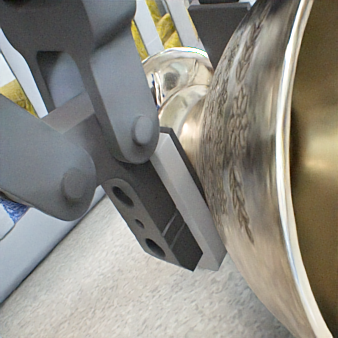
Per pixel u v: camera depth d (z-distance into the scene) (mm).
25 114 102
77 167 112
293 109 153
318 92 146
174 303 183
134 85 120
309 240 141
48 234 292
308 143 153
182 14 332
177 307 180
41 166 106
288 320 86
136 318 191
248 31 91
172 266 203
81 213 114
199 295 178
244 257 93
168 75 180
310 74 144
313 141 152
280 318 92
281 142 72
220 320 161
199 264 157
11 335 247
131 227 147
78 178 110
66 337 213
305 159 154
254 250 86
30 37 121
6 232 280
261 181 77
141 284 208
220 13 154
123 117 119
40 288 268
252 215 83
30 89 282
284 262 75
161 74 180
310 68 142
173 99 171
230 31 157
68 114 123
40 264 294
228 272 177
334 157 147
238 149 85
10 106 100
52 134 107
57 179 109
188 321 171
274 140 73
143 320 187
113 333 193
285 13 76
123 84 118
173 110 168
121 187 133
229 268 179
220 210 99
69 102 129
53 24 113
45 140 106
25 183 104
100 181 122
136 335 183
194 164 148
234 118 88
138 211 137
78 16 106
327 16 128
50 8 111
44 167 106
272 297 87
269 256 80
